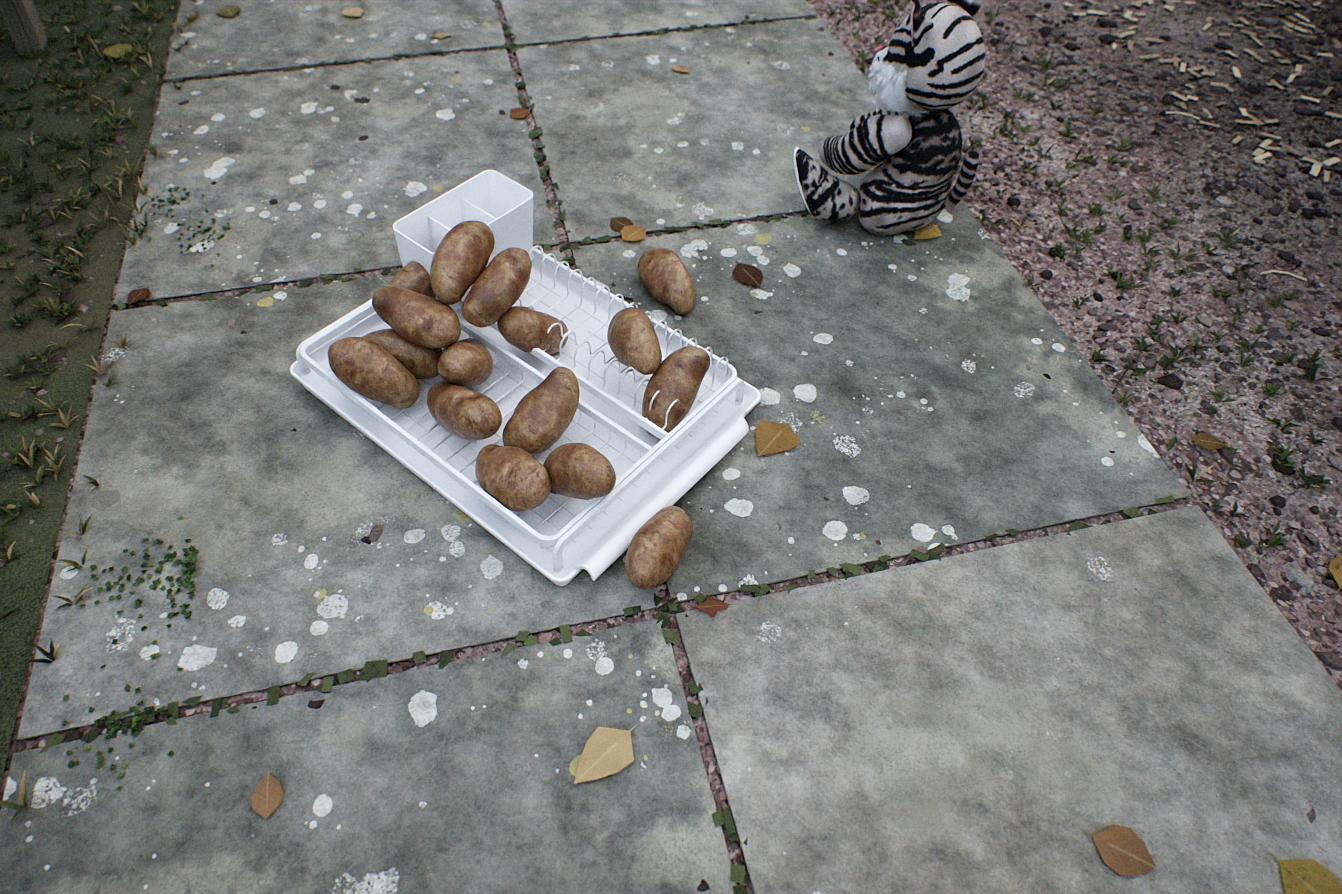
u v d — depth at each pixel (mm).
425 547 1011
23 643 930
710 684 908
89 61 1709
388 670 920
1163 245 1392
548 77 1691
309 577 984
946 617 961
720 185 1472
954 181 1499
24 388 1161
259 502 1048
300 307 1266
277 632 940
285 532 1021
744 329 1250
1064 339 1246
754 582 987
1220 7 1934
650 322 1103
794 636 944
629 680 911
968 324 1263
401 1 1885
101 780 839
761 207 1435
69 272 1310
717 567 999
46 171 1474
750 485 1073
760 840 812
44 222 1380
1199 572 1002
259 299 1276
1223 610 972
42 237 1359
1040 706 898
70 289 1273
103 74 1671
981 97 1662
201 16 1828
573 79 1687
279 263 1328
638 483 1065
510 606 964
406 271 1147
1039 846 812
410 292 1089
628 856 802
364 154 1516
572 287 1274
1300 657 937
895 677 916
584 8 1877
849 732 878
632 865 798
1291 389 1197
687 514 998
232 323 1242
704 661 924
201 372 1182
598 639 940
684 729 878
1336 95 1690
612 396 1151
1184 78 1732
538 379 1115
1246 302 1309
